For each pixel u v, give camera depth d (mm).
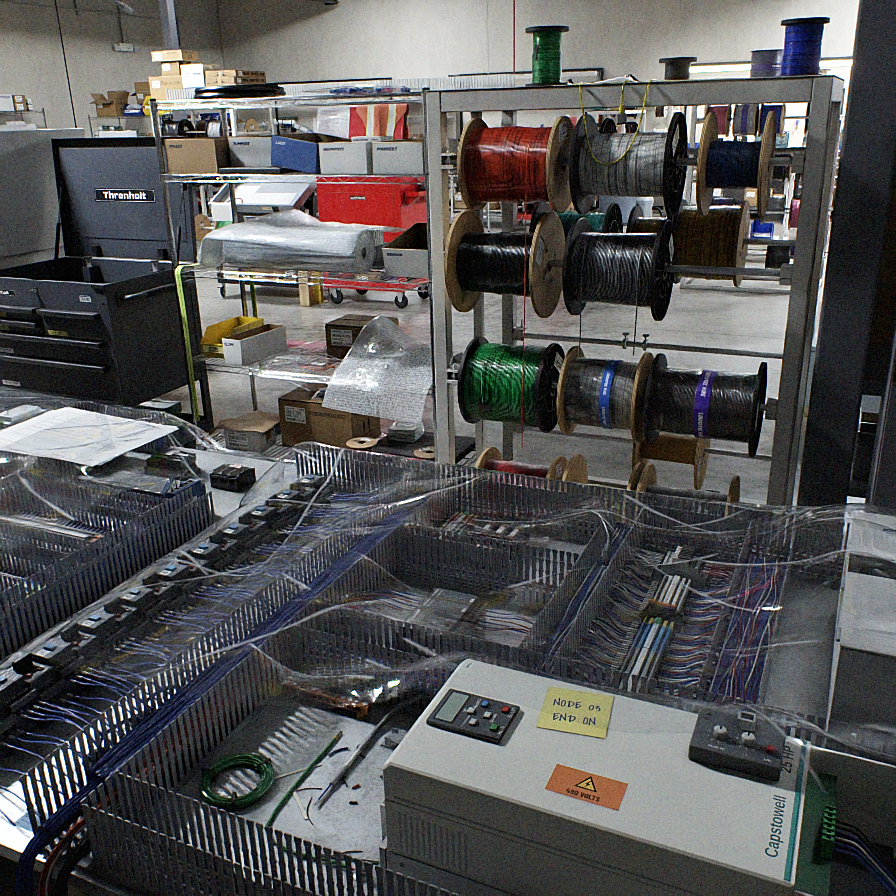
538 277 2803
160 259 4046
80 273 4233
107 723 1238
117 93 12312
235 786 1178
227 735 1256
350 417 3737
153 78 9673
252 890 927
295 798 1153
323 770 1203
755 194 12376
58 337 3698
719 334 6330
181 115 11899
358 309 7464
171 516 1808
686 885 819
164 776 1143
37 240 4171
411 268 3308
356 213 7281
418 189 7326
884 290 2768
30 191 4085
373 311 7372
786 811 852
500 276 2869
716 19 12519
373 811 1130
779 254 7583
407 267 3312
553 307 2979
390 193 7094
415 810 936
